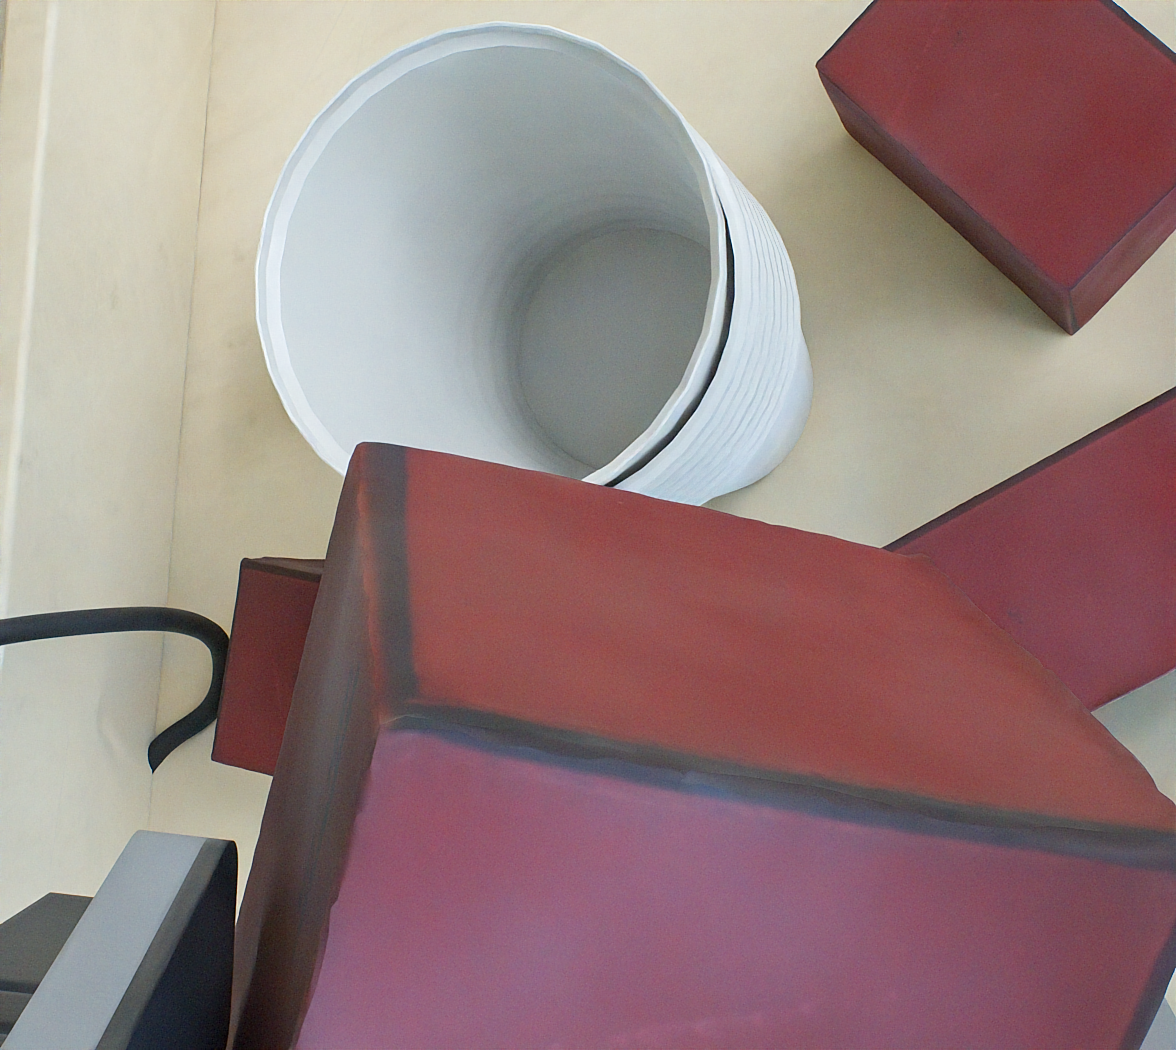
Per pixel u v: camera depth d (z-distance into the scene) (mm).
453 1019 83
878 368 377
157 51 413
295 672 365
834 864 84
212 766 429
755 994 86
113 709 414
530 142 285
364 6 425
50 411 381
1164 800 94
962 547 319
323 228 266
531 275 330
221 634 398
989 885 86
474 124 274
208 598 432
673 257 326
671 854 82
